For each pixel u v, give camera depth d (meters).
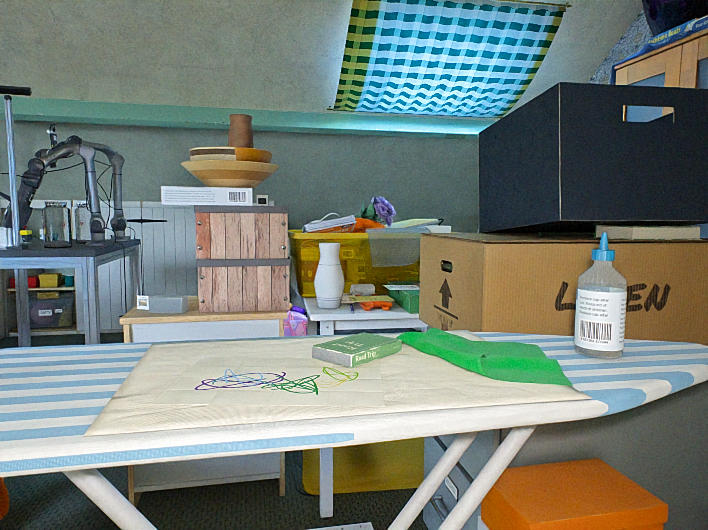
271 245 1.845
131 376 0.601
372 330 3.874
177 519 1.740
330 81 3.374
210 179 1.916
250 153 1.894
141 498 1.867
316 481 1.877
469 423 0.505
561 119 1.171
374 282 2.060
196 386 0.567
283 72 3.268
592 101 1.184
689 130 1.227
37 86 3.188
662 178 1.215
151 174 4.058
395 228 2.067
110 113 3.310
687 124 1.226
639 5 3.094
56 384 0.577
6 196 2.343
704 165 1.234
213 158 1.867
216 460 1.835
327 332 1.670
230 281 1.824
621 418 1.232
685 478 1.285
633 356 0.710
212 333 1.788
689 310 1.250
